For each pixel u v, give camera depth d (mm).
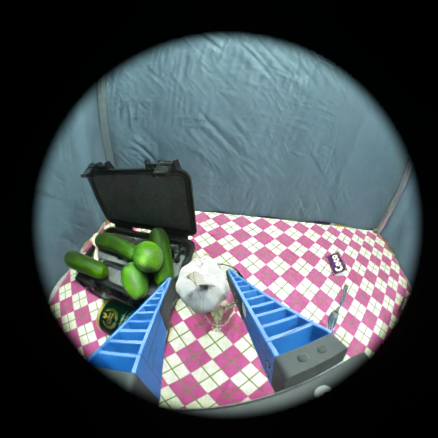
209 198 587
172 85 351
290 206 567
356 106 323
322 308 332
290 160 471
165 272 293
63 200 337
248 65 303
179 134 448
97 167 301
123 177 321
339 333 276
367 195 491
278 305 92
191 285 150
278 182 527
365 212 533
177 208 365
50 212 284
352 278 396
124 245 337
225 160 499
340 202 544
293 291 374
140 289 254
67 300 281
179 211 371
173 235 423
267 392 195
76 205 387
